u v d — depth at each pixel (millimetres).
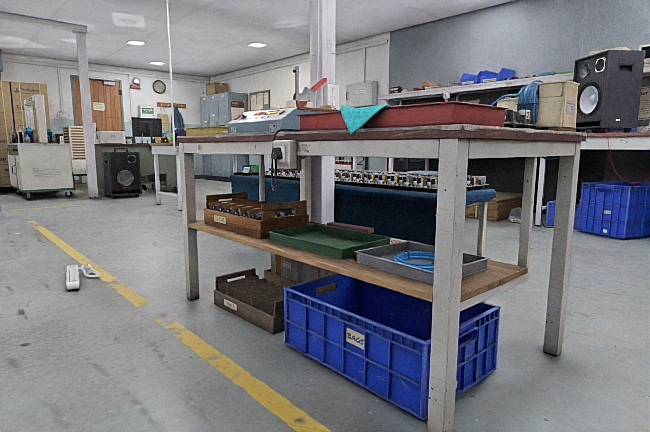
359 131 1120
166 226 3936
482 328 1308
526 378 1350
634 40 3997
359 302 1795
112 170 5990
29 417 1151
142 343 1587
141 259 2775
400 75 5987
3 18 5199
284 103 7980
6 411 1177
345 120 1143
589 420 1142
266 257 2831
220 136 1657
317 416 1157
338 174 2625
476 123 1010
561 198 1424
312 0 2313
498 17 4905
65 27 5624
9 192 6864
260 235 1620
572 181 1395
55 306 1954
